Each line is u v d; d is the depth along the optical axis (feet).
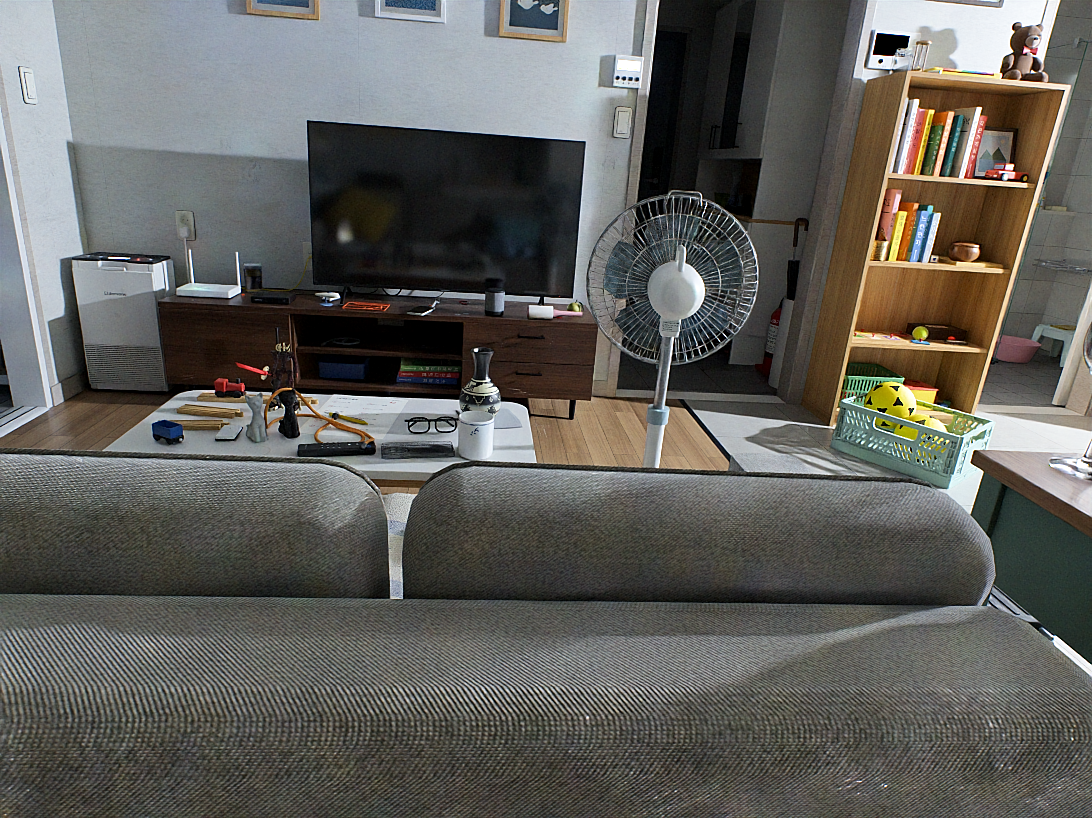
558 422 9.900
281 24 9.125
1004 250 10.104
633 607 1.711
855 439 9.403
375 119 9.594
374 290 10.374
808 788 1.413
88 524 1.627
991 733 1.438
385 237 9.446
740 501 1.873
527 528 1.730
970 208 10.582
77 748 1.264
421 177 9.224
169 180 9.653
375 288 10.365
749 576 1.809
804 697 1.451
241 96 9.372
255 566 1.687
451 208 9.385
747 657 1.551
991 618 1.760
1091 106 16.096
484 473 1.876
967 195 10.512
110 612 1.547
